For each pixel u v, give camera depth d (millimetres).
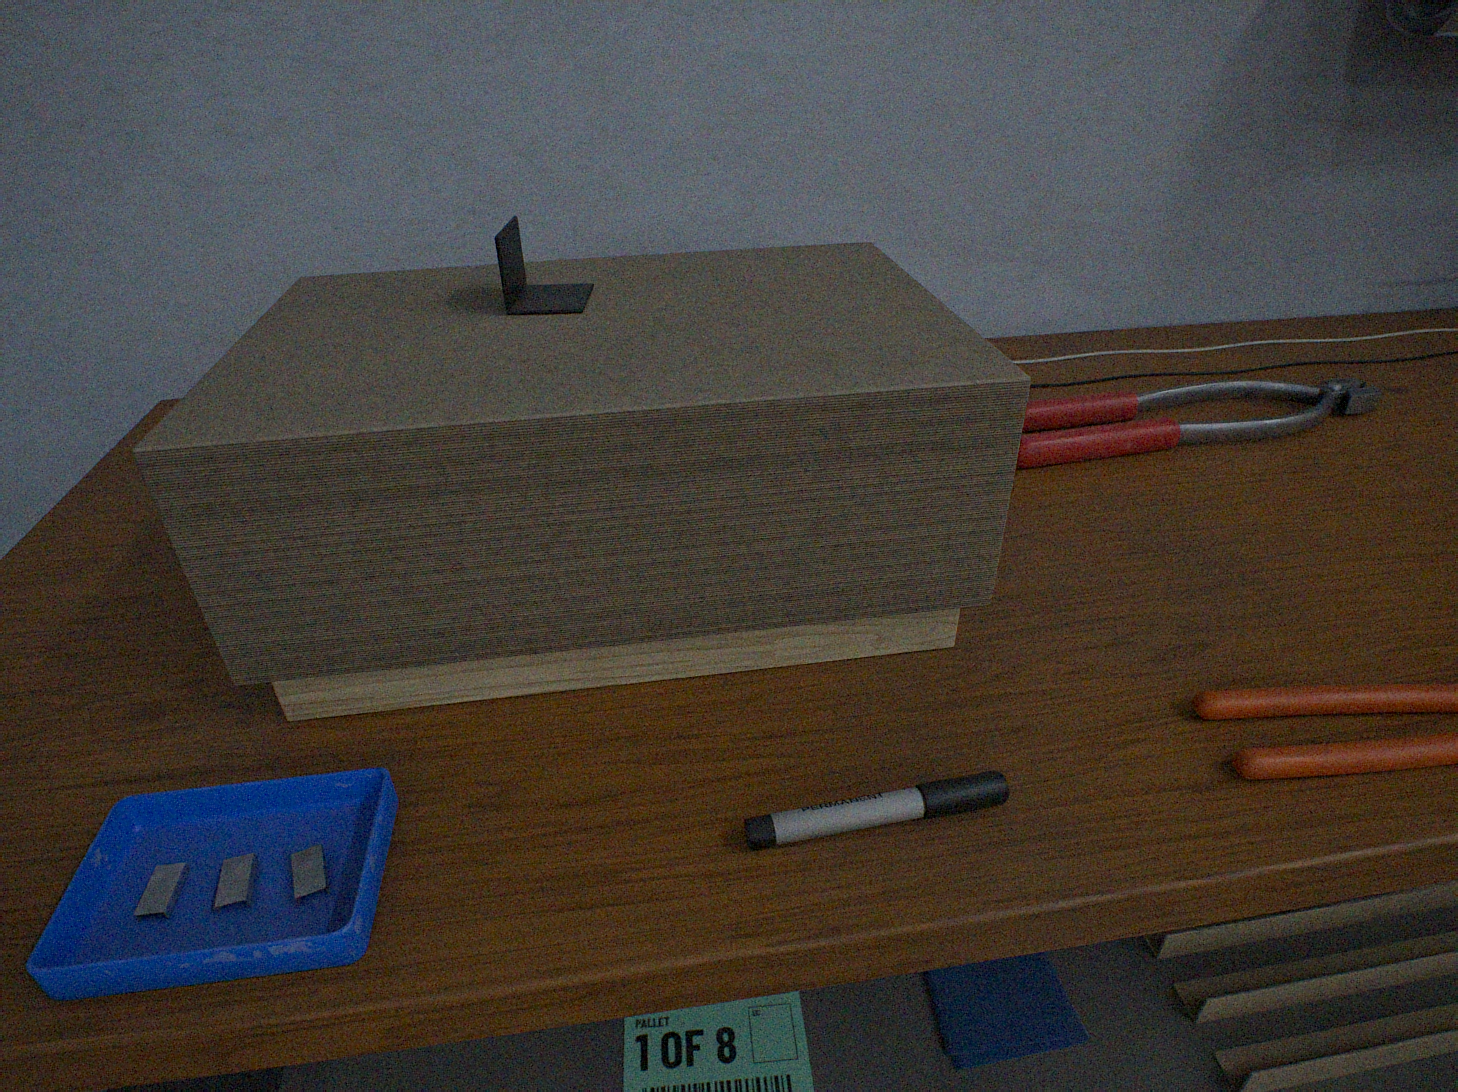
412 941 395
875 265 640
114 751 499
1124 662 548
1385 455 777
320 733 509
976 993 1053
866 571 506
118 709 530
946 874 420
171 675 556
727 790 468
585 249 951
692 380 458
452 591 472
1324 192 1037
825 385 449
